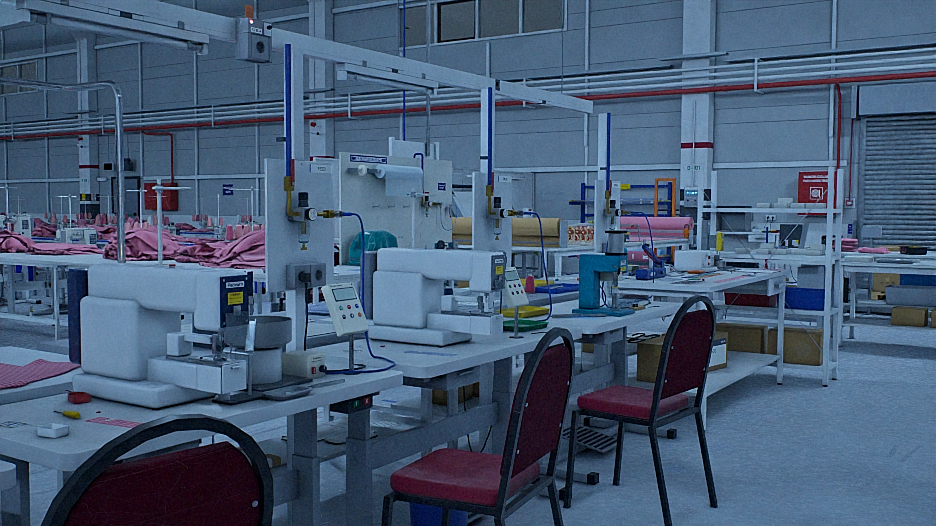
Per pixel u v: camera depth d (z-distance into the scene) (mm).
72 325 2598
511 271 3752
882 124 14527
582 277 4621
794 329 6876
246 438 1633
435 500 2681
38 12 2499
